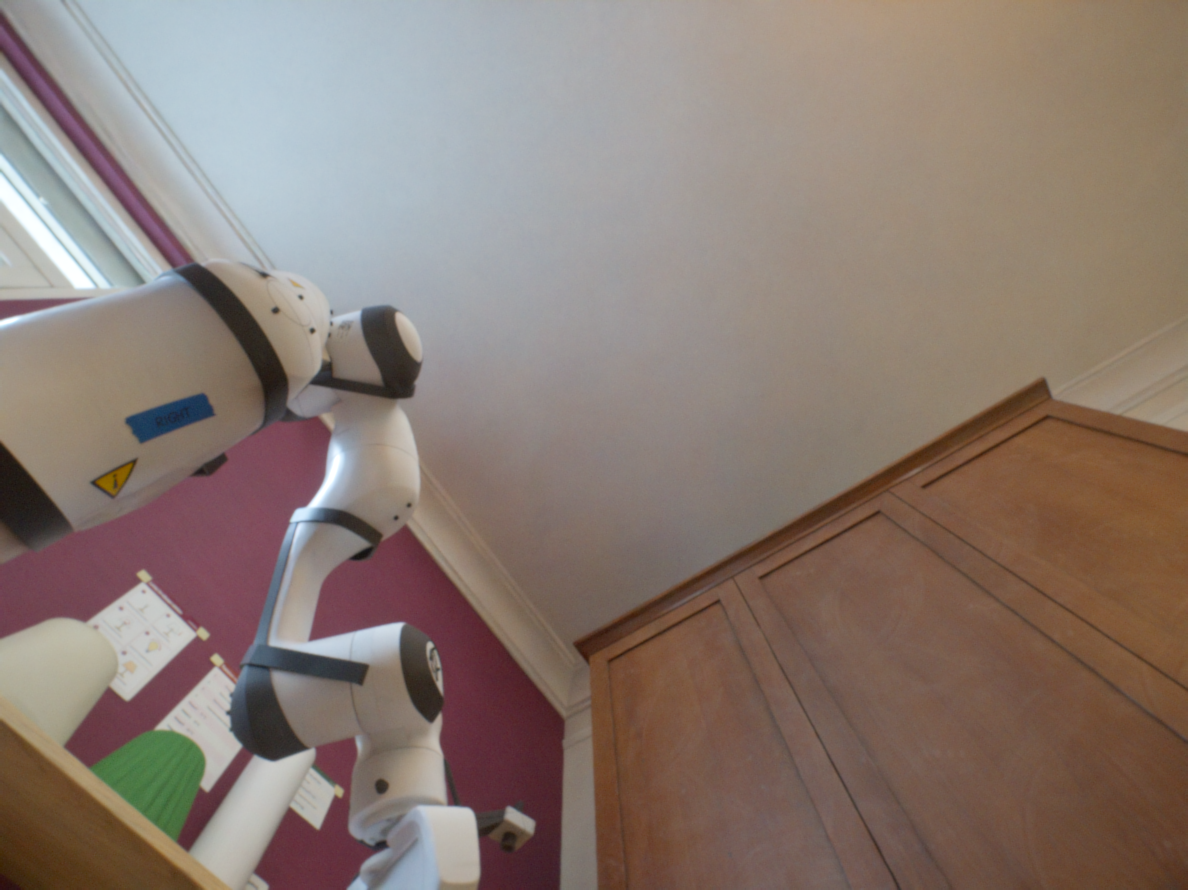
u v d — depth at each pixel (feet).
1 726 1.999
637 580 7.740
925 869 2.447
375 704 1.594
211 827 2.686
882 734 3.119
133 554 3.511
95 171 5.401
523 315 6.619
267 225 6.214
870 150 6.221
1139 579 3.024
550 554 7.570
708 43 5.851
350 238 6.290
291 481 5.329
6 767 2.056
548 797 6.329
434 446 7.056
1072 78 6.067
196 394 1.021
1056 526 3.637
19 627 2.750
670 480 7.316
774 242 6.480
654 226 6.379
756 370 6.924
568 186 6.219
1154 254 6.677
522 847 5.408
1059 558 3.424
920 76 6.014
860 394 7.067
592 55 5.845
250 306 1.081
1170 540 3.107
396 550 6.334
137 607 3.345
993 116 6.158
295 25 5.655
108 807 2.137
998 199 6.425
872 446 7.283
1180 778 2.228
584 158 6.140
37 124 5.082
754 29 5.827
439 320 6.599
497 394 6.889
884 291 6.694
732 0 5.741
